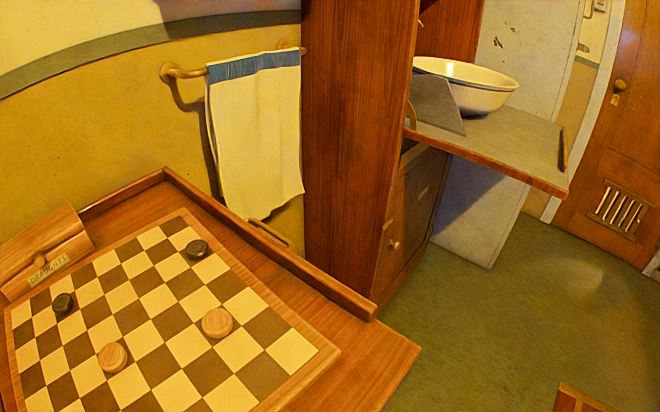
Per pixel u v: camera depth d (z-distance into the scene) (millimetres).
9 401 159
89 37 309
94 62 333
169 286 293
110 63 355
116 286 285
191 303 279
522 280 1287
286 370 232
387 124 608
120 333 241
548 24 723
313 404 222
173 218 382
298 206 917
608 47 967
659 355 827
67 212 327
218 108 462
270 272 336
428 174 914
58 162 348
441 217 1392
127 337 239
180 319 263
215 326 251
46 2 228
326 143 744
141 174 481
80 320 244
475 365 967
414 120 588
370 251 831
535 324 1087
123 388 199
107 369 203
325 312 296
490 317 1132
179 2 391
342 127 688
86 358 213
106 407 182
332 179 792
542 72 820
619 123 1104
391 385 236
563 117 1320
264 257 354
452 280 1297
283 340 254
